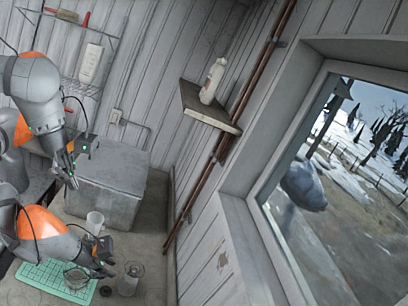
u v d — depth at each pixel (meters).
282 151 0.701
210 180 0.927
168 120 1.609
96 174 0.979
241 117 0.840
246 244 0.593
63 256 0.562
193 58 1.430
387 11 0.300
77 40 1.294
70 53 1.325
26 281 0.630
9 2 1.101
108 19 1.260
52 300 0.627
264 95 0.705
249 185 0.799
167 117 1.598
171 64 1.436
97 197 0.970
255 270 0.512
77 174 0.917
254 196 0.771
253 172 0.775
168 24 1.317
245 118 0.802
